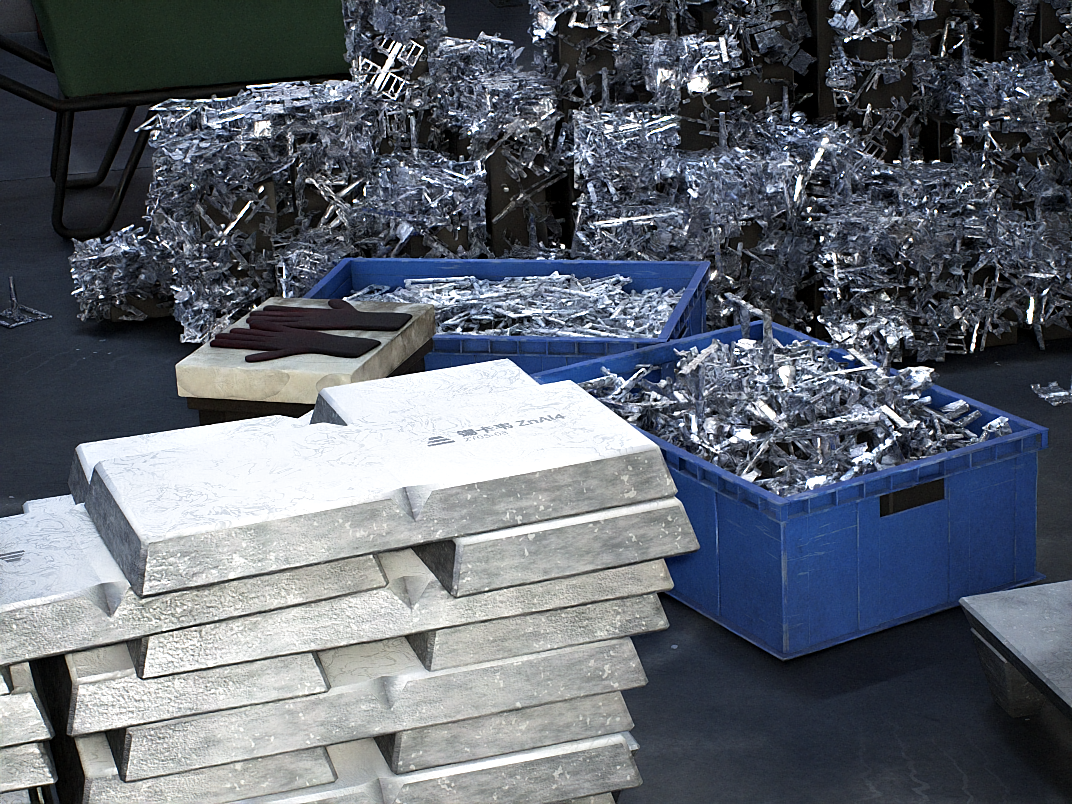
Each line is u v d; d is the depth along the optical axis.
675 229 4.005
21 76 6.671
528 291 3.714
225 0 4.850
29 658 1.938
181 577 1.935
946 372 3.883
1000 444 2.975
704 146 4.325
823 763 2.657
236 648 2.021
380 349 3.265
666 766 2.669
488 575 2.017
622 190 4.124
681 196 4.073
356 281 3.933
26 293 4.607
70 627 1.948
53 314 4.463
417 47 4.343
